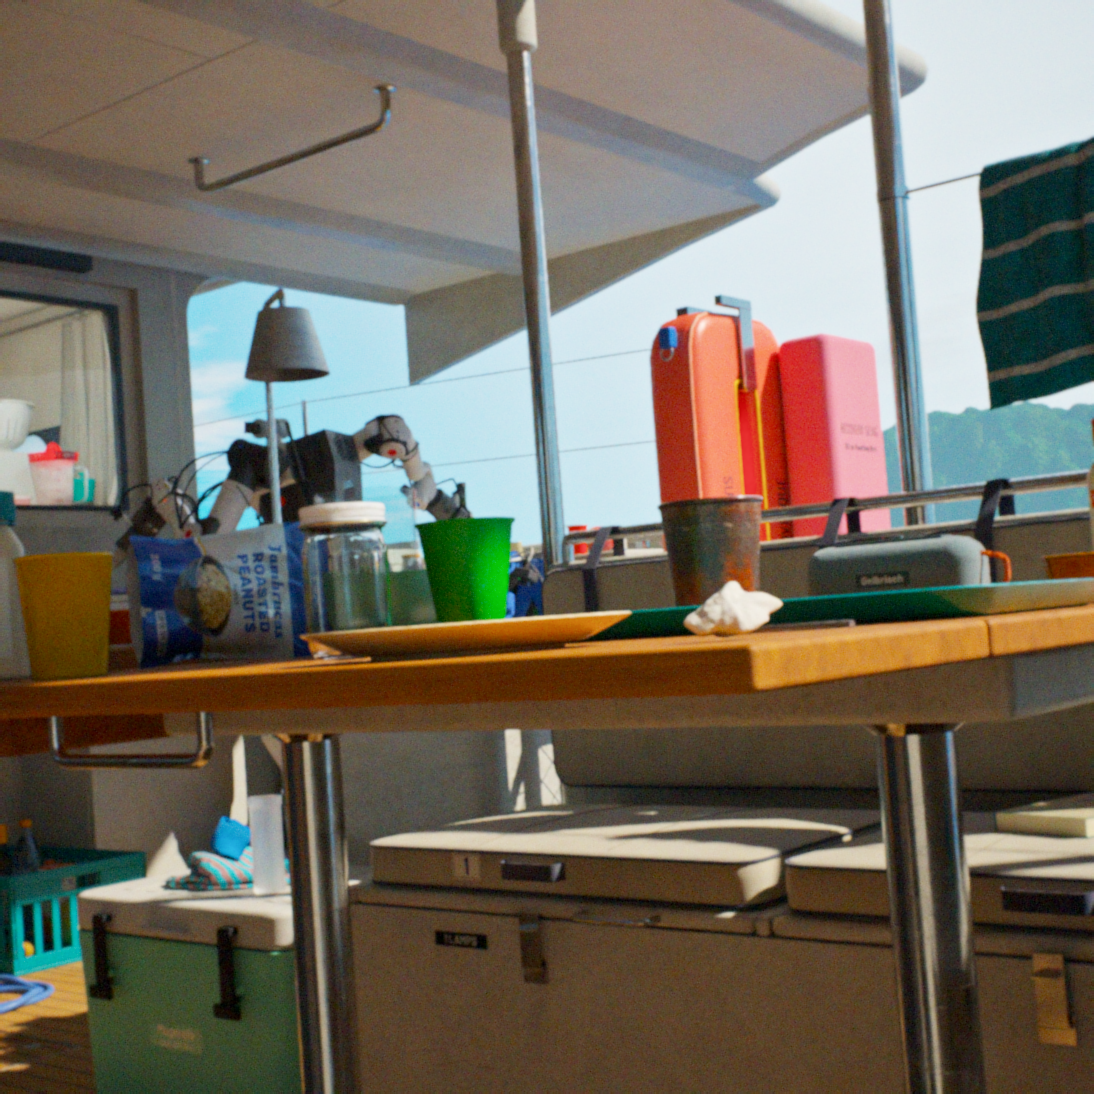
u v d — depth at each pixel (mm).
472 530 1252
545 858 2024
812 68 3762
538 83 3730
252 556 1517
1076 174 2152
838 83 3884
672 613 1052
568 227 5104
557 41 3470
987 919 1643
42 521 4732
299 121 3879
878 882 1721
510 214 4892
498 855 2076
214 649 1493
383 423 4717
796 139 4323
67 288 4874
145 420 5008
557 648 918
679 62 3656
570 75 3691
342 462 4520
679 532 1438
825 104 4039
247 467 4354
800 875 1784
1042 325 2172
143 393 5012
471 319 5758
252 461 4350
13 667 1334
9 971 3766
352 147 4113
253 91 3646
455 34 3387
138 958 2506
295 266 5366
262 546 1525
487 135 4094
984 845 1756
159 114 3756
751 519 1438
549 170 4449
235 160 4152
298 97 3708
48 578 1186
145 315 5044
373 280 5660
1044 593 1030
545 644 898
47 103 3628
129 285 5006
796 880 1788
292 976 2307
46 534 4691
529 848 2055
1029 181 2187
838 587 1381
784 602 1001
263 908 2339
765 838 1960
